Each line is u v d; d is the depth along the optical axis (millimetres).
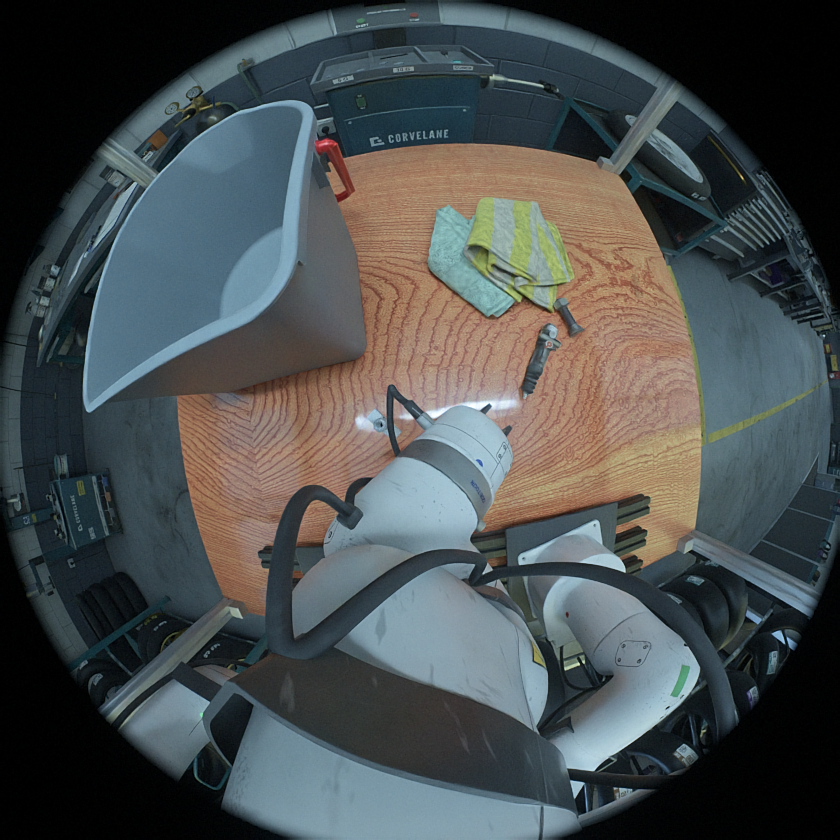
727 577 640
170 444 1227
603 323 362
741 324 1059
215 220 261
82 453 1258
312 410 381
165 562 1276
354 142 510
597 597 220
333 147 132
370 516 147
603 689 128
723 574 675
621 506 346
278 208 315
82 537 766
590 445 371
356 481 183
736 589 547
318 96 473
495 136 866
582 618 214
